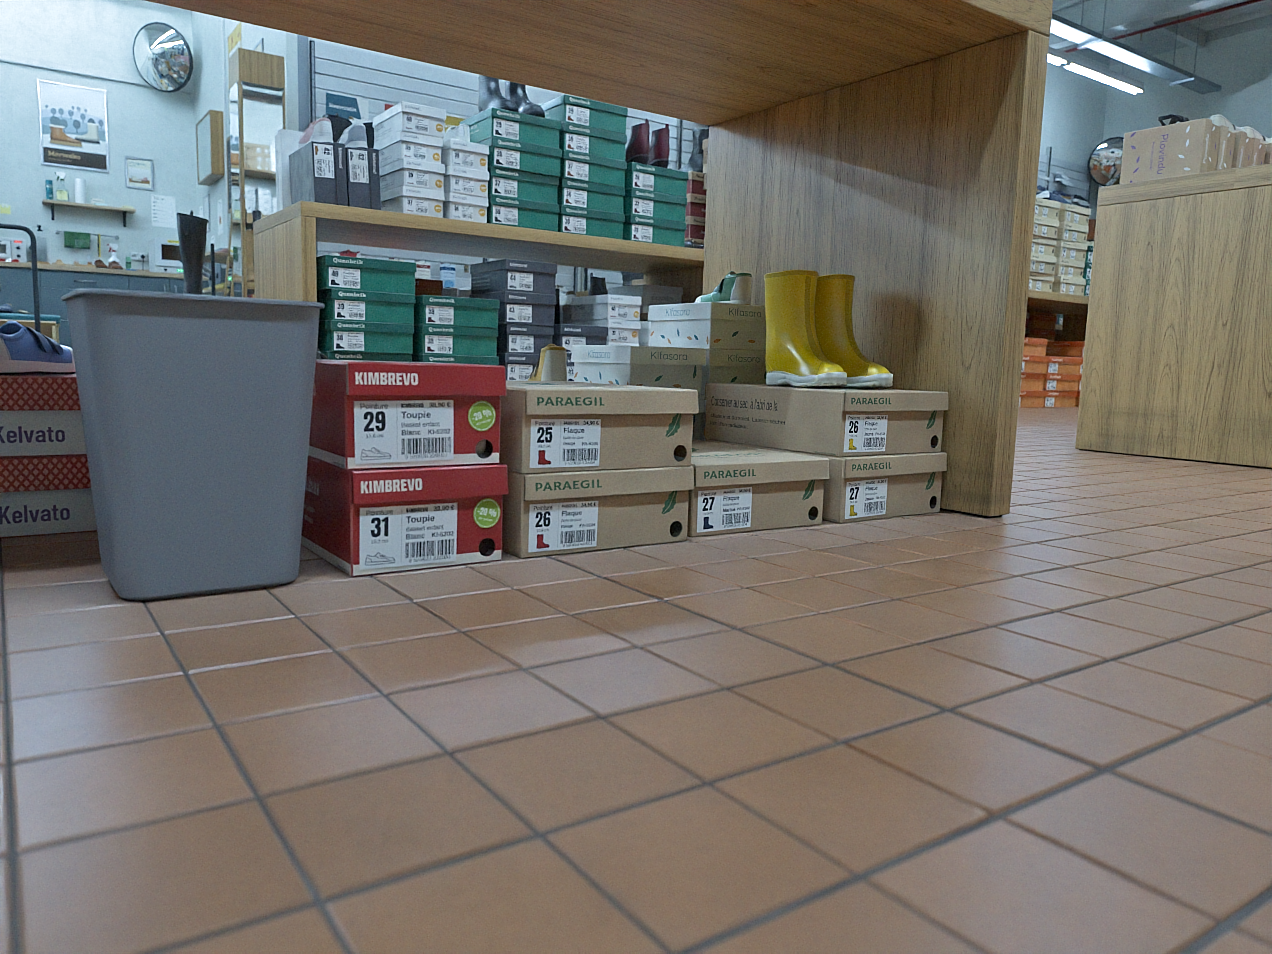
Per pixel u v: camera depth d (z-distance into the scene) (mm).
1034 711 633
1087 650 779
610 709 614
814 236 1738
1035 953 369
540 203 4013
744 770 533
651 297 4862
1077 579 1048
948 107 1485
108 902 384
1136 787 521
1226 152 2682
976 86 1441
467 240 4039
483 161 3852
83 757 520
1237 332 2478
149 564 833
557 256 4558
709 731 583
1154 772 541
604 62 1577
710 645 760
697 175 5012
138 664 674
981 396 1460
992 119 1421
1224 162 2682
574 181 4112
